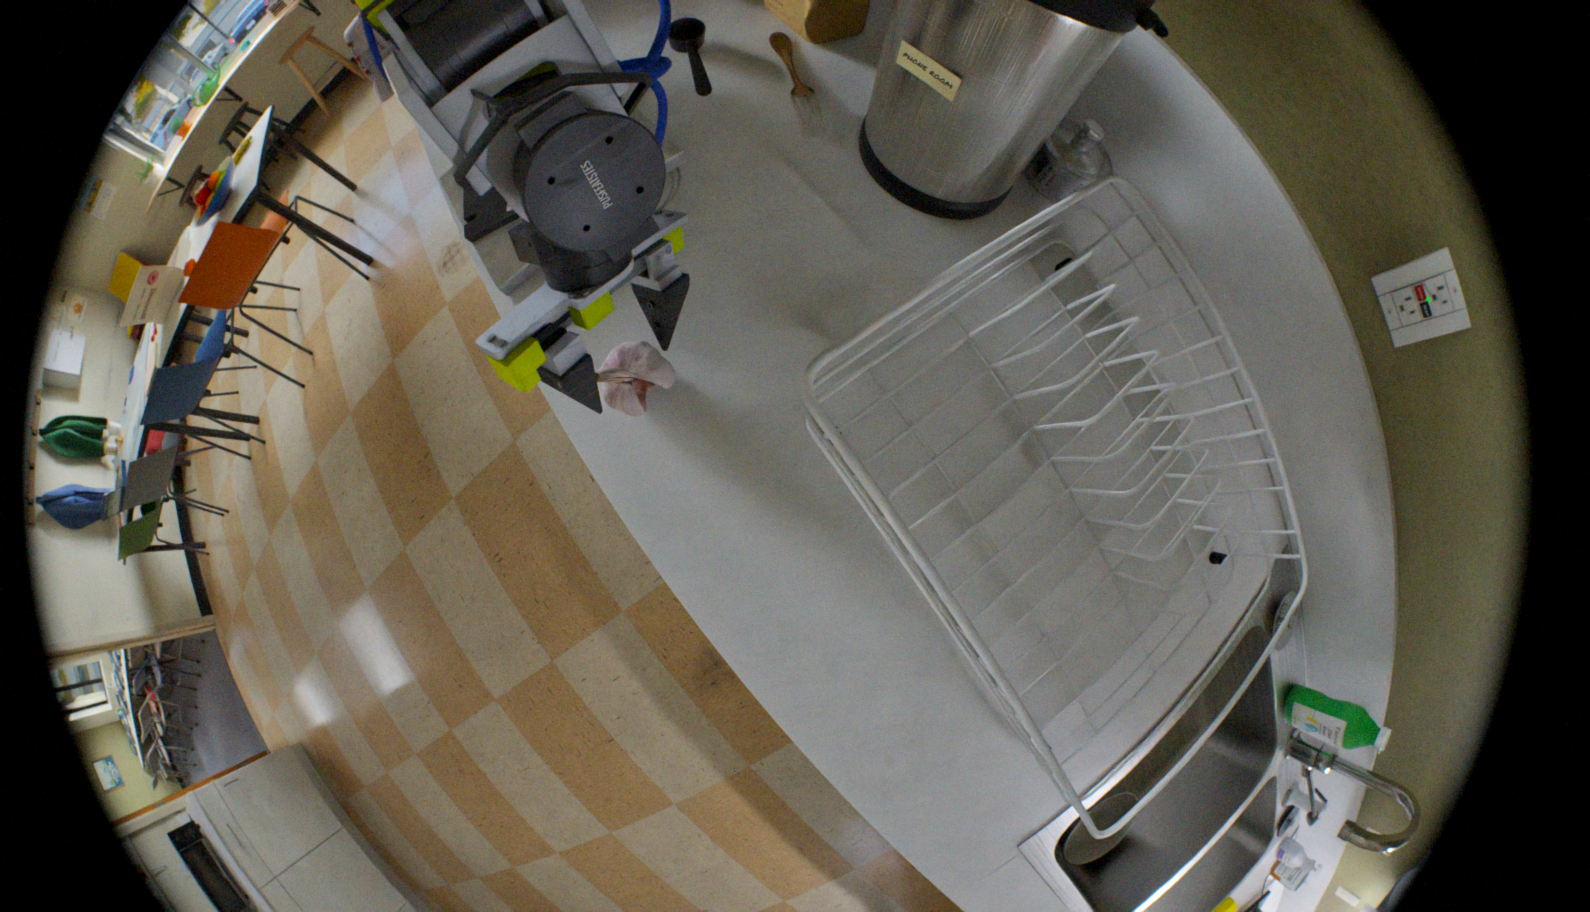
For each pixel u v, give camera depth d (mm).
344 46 1122
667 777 1232
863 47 372
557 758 1233
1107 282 362
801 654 350
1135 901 343
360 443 1269
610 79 126
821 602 352
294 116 1241
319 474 1265
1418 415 114
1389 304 116
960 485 355
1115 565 352
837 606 352
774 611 351
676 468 355
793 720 348
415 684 1239
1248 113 163
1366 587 217
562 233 149
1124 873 408
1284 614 342
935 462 332
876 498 230
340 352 1283
